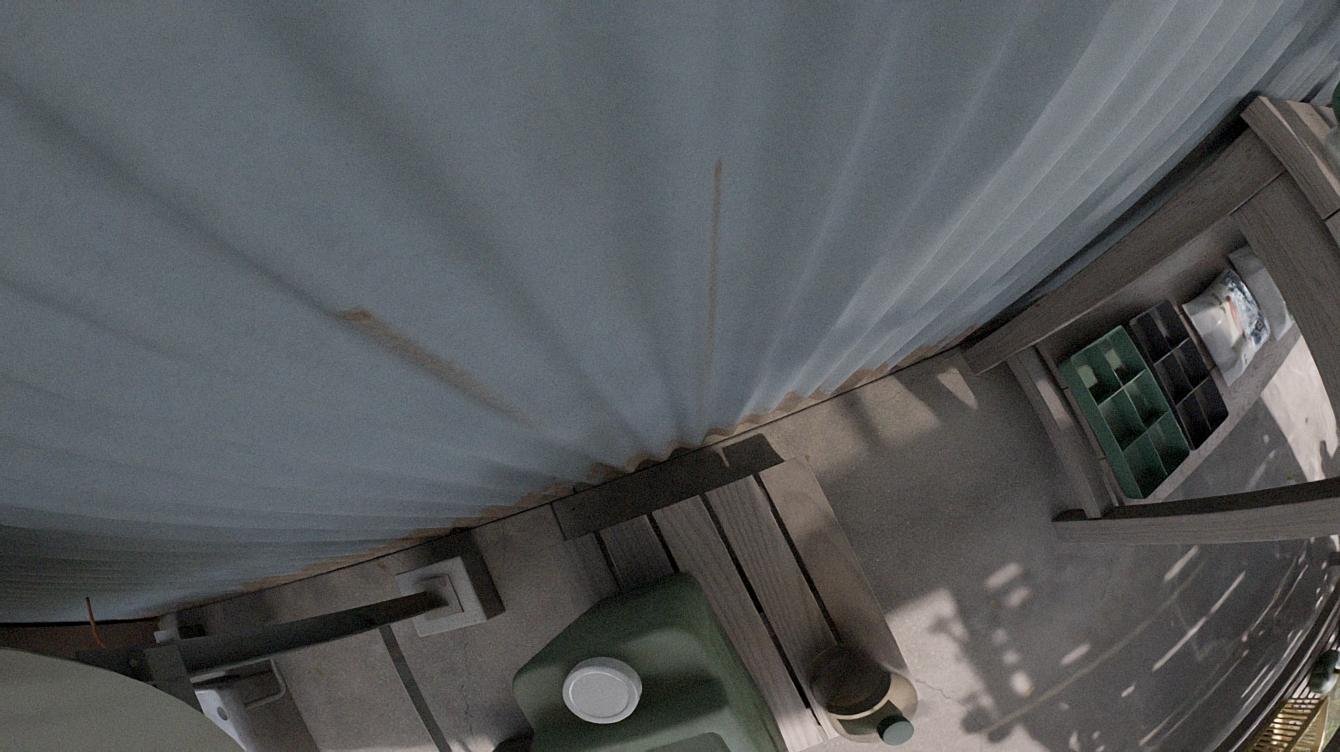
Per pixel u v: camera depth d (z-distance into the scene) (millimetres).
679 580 621
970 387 891
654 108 124
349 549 700
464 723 742
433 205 136
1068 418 706
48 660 99
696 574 726
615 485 885
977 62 130
